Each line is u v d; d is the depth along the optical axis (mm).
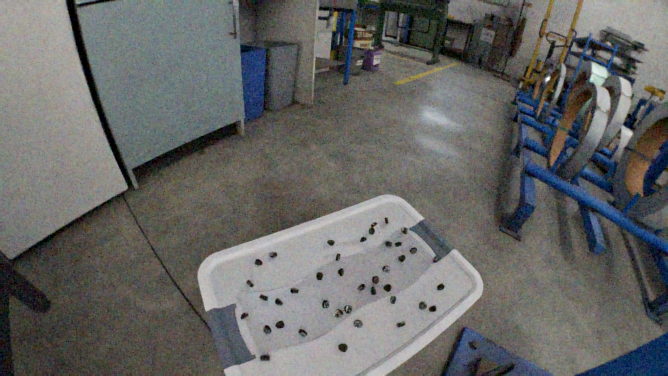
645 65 2365
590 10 2701
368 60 2482
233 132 1229
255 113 1369
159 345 453
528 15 3608
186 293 574
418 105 1806
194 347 469
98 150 648
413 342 308
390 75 2495
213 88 946
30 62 369
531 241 784
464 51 4523
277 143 1190
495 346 477
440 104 1906
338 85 2005
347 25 6055
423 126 1495
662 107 529
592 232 634
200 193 880
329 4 1394
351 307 355
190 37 754
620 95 868
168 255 656
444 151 1266
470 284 392
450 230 820
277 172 1011
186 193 873
